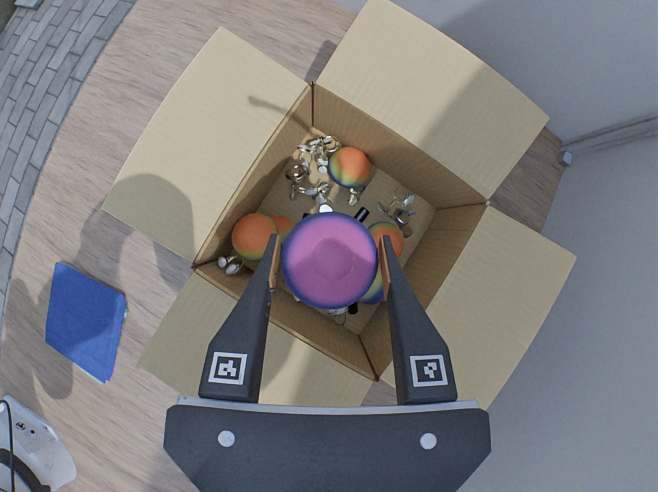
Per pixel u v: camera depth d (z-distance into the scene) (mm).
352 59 281
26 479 331
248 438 101
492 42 359
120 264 449
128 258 449
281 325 315
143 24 425
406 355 128
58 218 439
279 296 411
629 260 275
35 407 455
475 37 368
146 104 436
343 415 109
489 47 372
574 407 264
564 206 436
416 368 123
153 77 434
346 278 168
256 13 435
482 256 307
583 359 286
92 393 459
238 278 372
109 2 1084
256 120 294
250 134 296
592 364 270
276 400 292
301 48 442
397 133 305
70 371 455
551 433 274
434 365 124
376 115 302
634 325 237
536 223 473
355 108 306
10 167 1109
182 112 270
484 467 336
